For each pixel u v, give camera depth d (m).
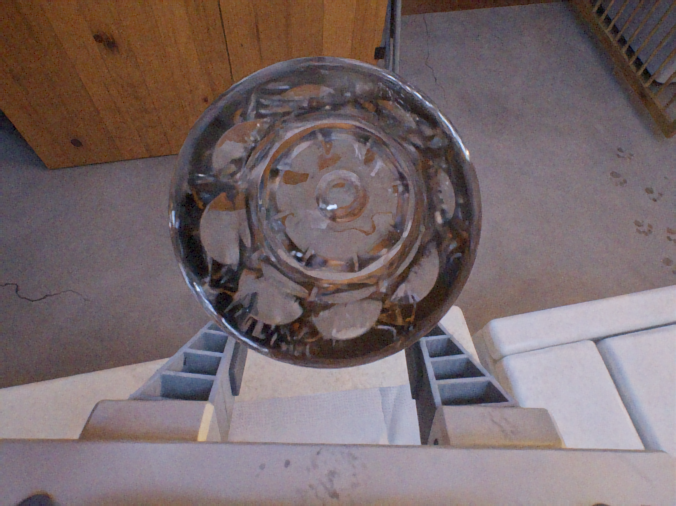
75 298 1.361
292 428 0.372
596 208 1.621
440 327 0.143
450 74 1.894
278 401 0.380
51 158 1.509
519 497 0.083
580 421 0.389
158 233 1.477
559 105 1.847
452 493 0.083
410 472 0.086
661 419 0.390
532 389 0.399
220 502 0.080
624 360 0.412
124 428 0.103
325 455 0.088
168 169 1.594
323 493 0.082
